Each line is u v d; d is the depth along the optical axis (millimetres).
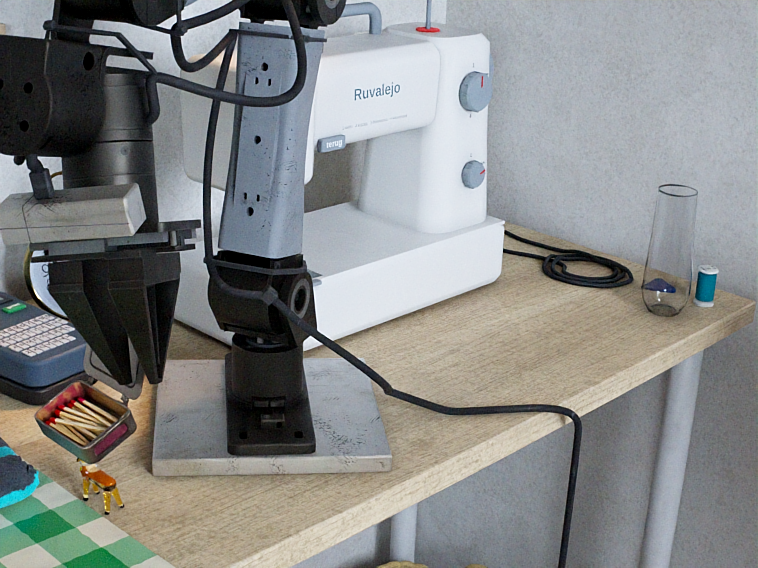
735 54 1474
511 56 1717
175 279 835
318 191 1690
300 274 1057
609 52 1603
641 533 1738
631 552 1759
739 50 1469
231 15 1498
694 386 1500
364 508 1011
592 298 1461
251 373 1090
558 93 1675
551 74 1676
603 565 1801
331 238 1385
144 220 759
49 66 716
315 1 996
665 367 1337
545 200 1732
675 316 1417
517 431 1149
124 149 793
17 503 976
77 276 792
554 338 1344
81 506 979
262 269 1039
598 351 1316
